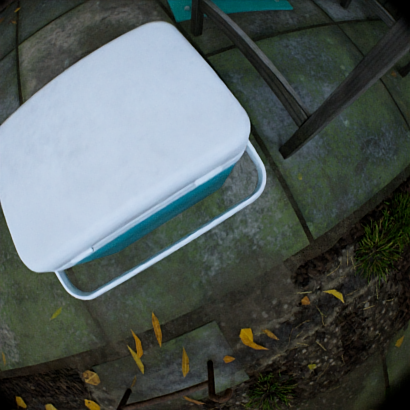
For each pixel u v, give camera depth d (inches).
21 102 26.62
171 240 24.08
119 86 11.88
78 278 23.73
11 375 21.93
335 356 22.08
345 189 24.33
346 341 22.27
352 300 22.90
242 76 26.04
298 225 24.02
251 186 24.56
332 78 26.01
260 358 22.37
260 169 15.61
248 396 21.71
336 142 24.97
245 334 22.62
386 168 24.53
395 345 21.48
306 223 24.09
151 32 12.32
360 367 21.52
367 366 21.46
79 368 22.45
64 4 29.03
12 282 23.68
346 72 26.16
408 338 21.57
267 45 26.63
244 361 22.27
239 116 11.56
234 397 21.80
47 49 27.60
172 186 11.64
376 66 9.09
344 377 21.47
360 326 22.45
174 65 11.96
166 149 11.40
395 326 22.02
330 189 24.36
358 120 25.29
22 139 11.70
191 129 11.50
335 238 23.84
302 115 18.39
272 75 18.92
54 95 11.97
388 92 25.98
